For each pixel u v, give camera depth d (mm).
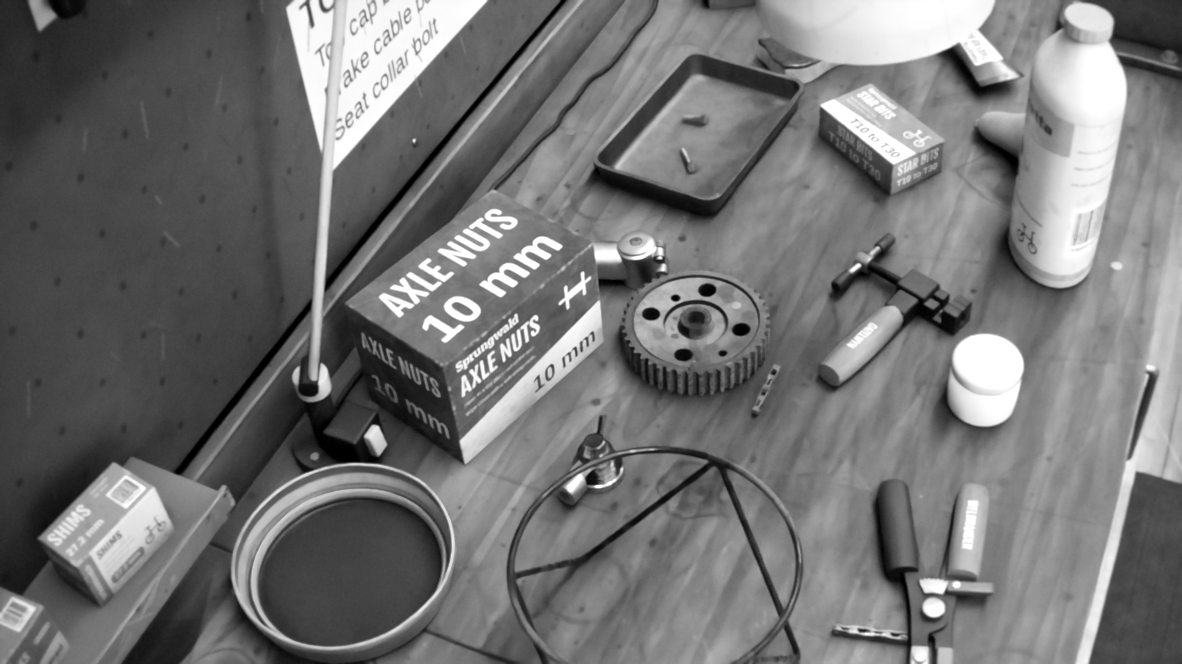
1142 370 1166
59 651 874
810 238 1324
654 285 1255
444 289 1139
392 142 1247
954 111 1449
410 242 1316
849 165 1397
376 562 1091
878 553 1061
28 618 844
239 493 1148
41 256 863
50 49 819
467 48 1330
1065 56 1110
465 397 1118
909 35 820
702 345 1209
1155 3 1451
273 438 1178
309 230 1159
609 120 1482
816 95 1485
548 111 1503
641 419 1181
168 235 984
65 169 863
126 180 924
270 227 1104
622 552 1086
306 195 1140
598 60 1564
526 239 1174
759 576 1058
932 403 1164
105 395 961
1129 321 1209
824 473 1122
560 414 1193
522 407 1191
